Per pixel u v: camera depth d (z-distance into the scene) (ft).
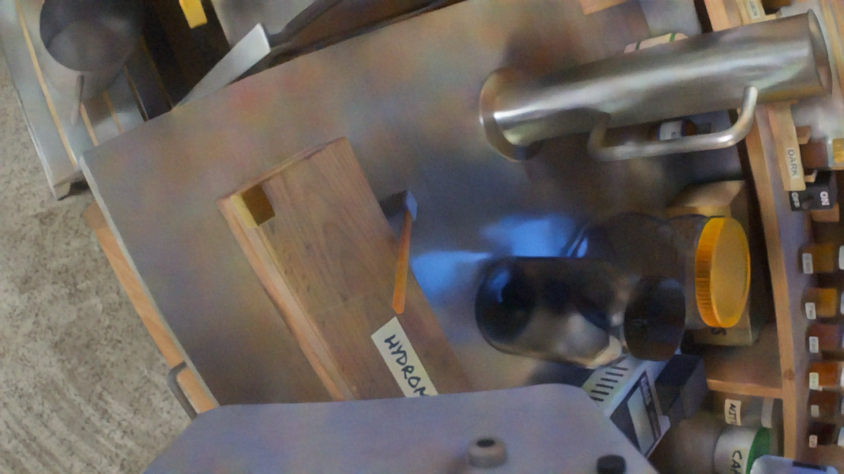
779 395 1.874
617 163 1.852
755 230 2.019
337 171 0.999
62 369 3.082
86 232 3.255
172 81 2.785
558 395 0.339
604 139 1.808
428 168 1.338
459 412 0.326
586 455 0.251
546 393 0.345
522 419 0.306
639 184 1.941
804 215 1.817
